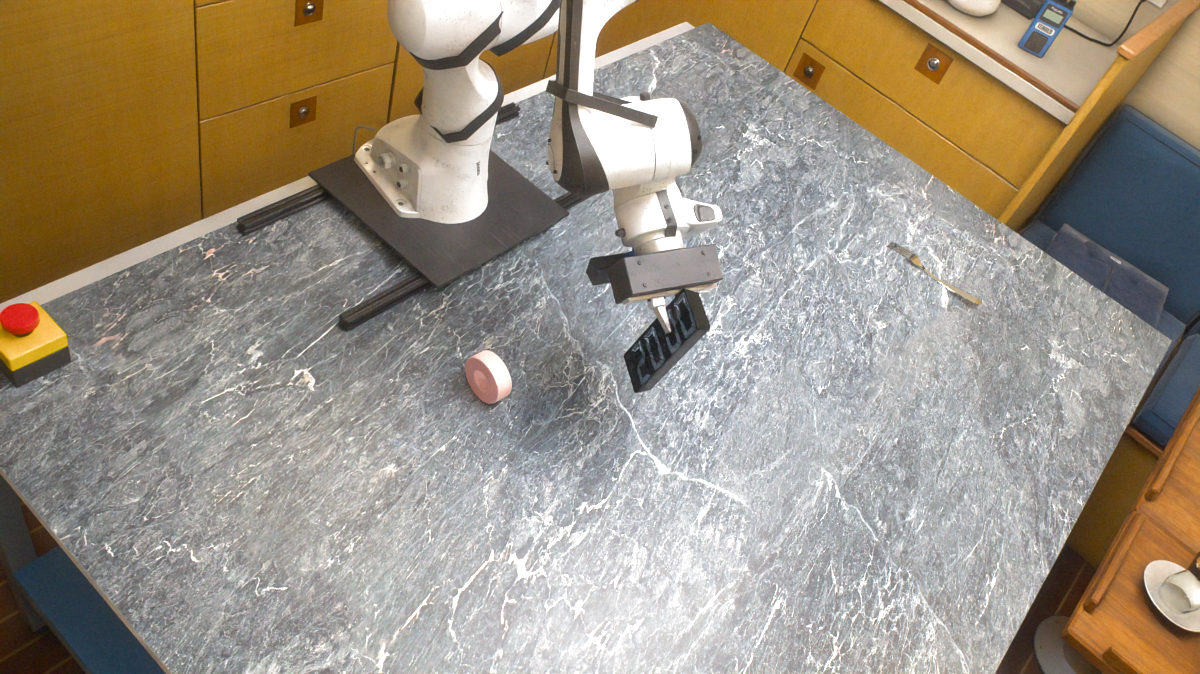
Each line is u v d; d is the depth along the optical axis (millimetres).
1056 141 1983
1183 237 2309
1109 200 2388
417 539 1150
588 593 1165
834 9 2249
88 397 1152
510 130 1736
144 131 1849
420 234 1457
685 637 1161
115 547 1042
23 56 1567
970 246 1899
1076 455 1575
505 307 1442
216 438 1164
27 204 1758
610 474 1291
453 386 1317
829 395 1508
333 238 1438
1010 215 2117
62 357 1159
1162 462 1553
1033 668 2124
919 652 1238
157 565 1042
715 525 1283
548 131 1765
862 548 1325
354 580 1094
